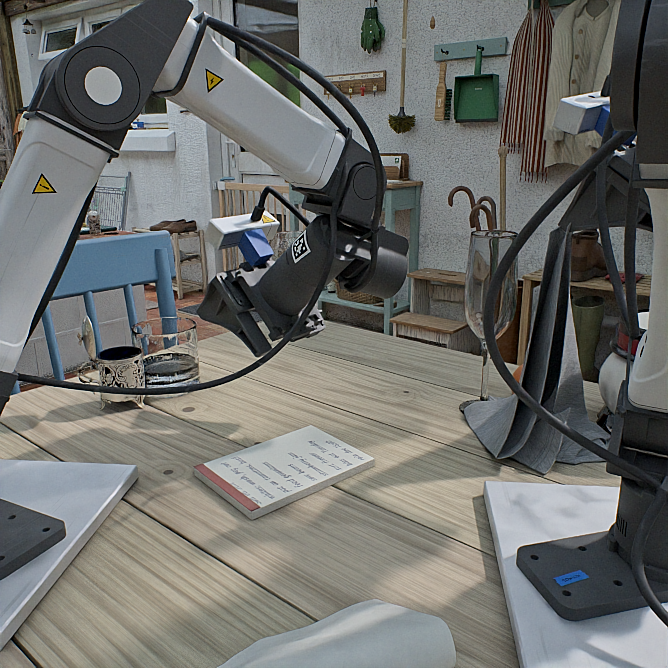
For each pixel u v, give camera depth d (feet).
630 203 1.308
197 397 2.731
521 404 2.345
